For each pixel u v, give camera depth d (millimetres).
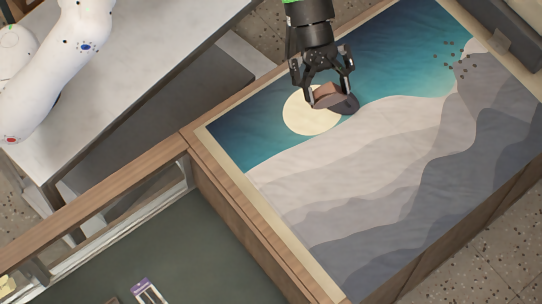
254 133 1879
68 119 1958
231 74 2749
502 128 1894
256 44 3113
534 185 2733
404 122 1898
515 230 2743
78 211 1780
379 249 1743
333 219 1776
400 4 2071
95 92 1996
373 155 1855
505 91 1945
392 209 1789
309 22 1501
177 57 2049
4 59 1744
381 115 1907
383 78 1958
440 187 1816
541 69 1982
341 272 1716
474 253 2702
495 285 2645
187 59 2072
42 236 1749
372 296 2020
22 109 1624
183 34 2084
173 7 2128
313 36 1520
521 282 2649
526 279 2654
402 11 2060
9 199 2781
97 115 1964
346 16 3185
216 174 1830
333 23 3167
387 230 1764
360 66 1974
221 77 2742
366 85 1947
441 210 1788
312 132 1882
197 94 2708
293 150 1859
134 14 2116
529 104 1928
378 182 1821
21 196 2653
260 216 1781
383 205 1794
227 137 1874
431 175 1831
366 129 1888
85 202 1791
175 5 2131
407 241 1752
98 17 1435
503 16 1934
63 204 2030
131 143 2615
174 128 2644
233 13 2119
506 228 2747
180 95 2706
